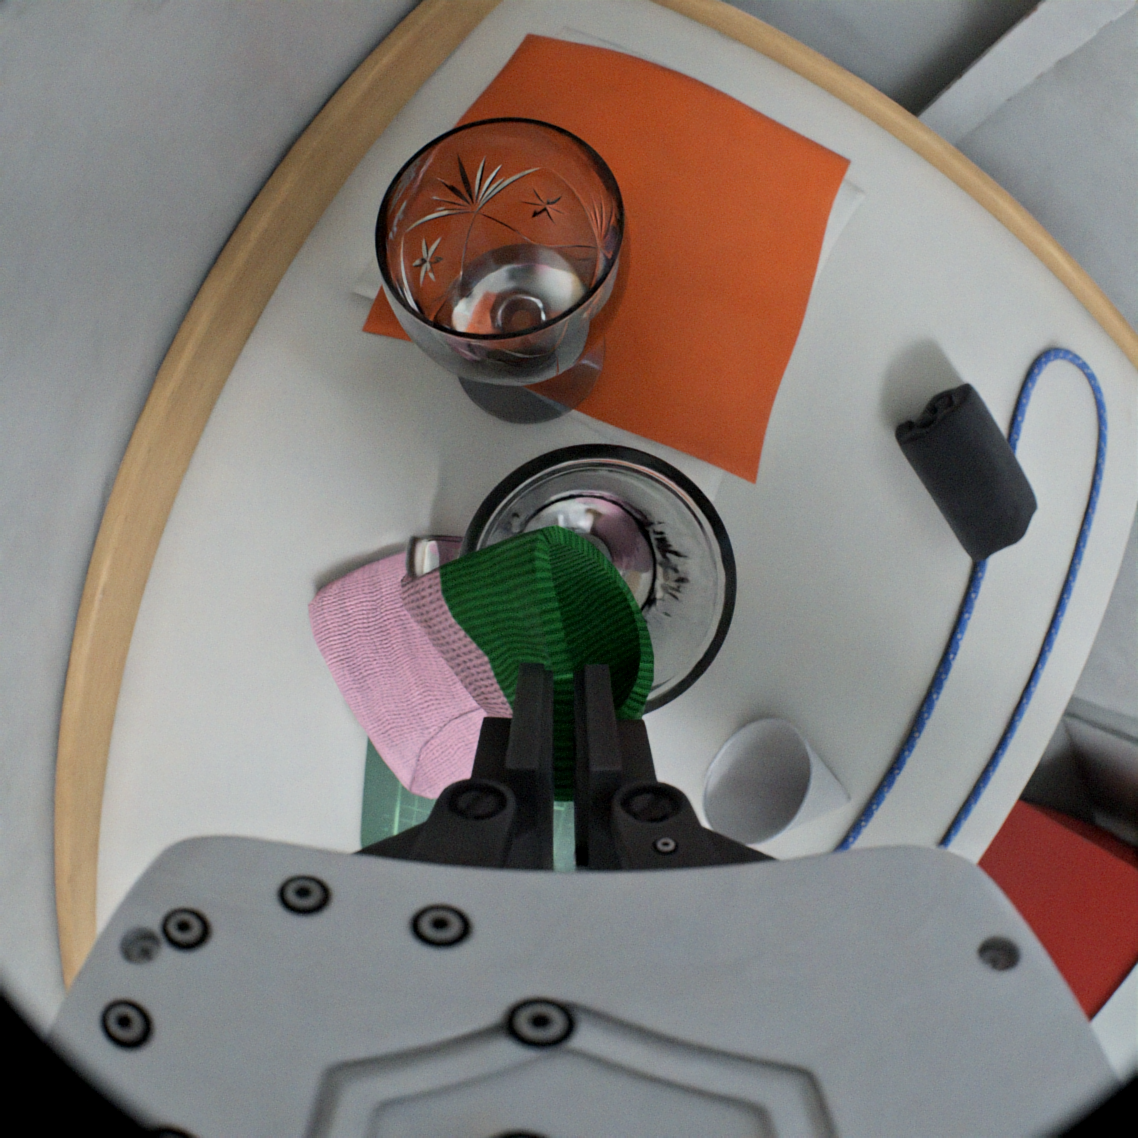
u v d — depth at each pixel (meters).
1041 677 0.347
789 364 0.326
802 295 0.324
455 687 0.282
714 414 0.318
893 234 0.335
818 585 0.326
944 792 0.338
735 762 0.320
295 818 0.293
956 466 0.286
